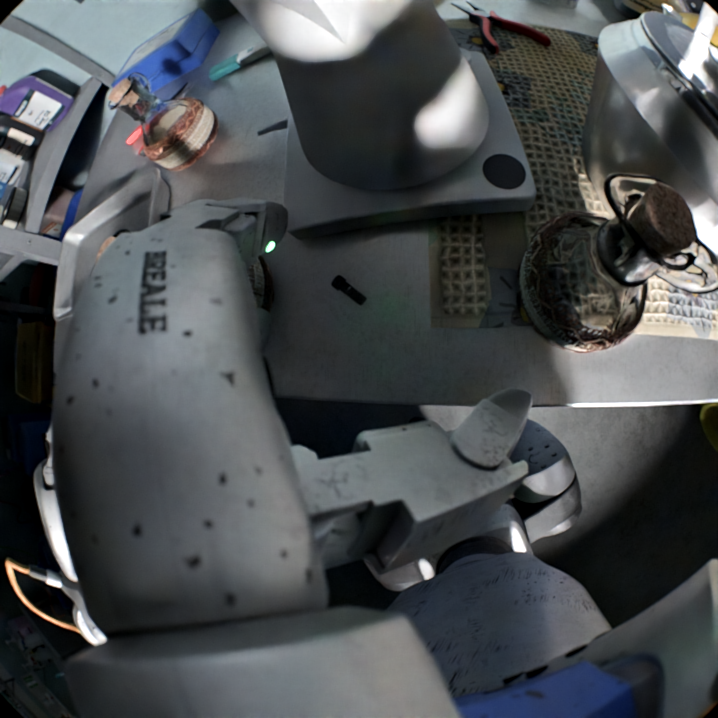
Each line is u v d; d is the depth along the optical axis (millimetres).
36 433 1126
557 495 353
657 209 75
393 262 242
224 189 287
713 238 103
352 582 1140
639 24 57
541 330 193
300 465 60
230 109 296
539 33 189
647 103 85
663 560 794
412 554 68
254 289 230
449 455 72
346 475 61
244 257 105
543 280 164
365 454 67
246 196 279
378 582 1114
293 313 261
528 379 216
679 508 802
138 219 318
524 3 205
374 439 71
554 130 206
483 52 221
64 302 344
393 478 63
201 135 272
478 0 222
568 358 208
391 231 243
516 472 71
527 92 211
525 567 206
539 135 210
